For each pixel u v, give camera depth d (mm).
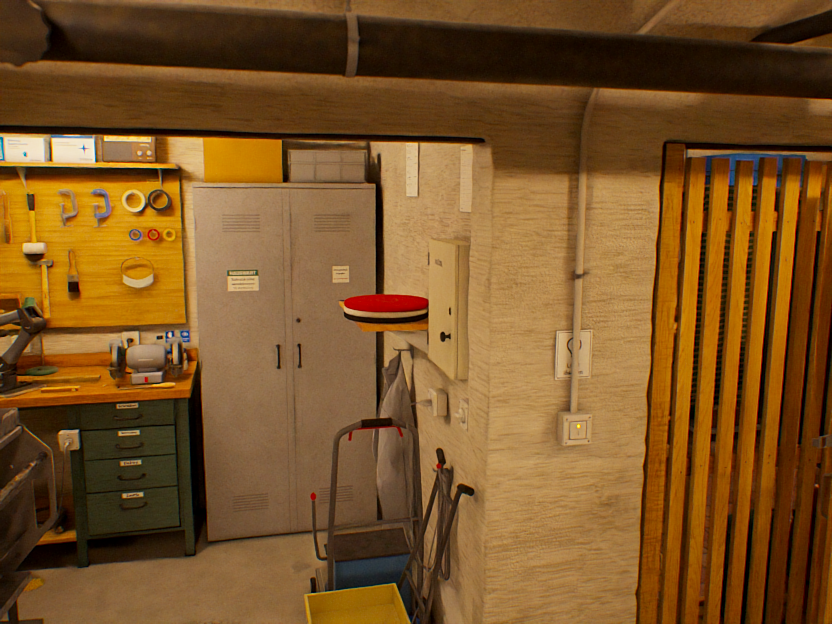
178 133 1770
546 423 2075
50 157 3721
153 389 3445
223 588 3336
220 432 3691
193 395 4011
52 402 3320
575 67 1417
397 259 3447
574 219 2002
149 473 3508
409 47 1328
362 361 3814
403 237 3292
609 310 2070
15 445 2656
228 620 3086
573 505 2142
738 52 1496
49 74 1597
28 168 3707
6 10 1122
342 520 3925
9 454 2658
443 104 1848
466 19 1575
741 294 2161
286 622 3074
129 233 3792
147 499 3525
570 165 1977
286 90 1738
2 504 2494
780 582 2368
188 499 3592
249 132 1809
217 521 3759
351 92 1769
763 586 2354
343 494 3903
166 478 3532
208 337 3603
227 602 3222
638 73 1453
